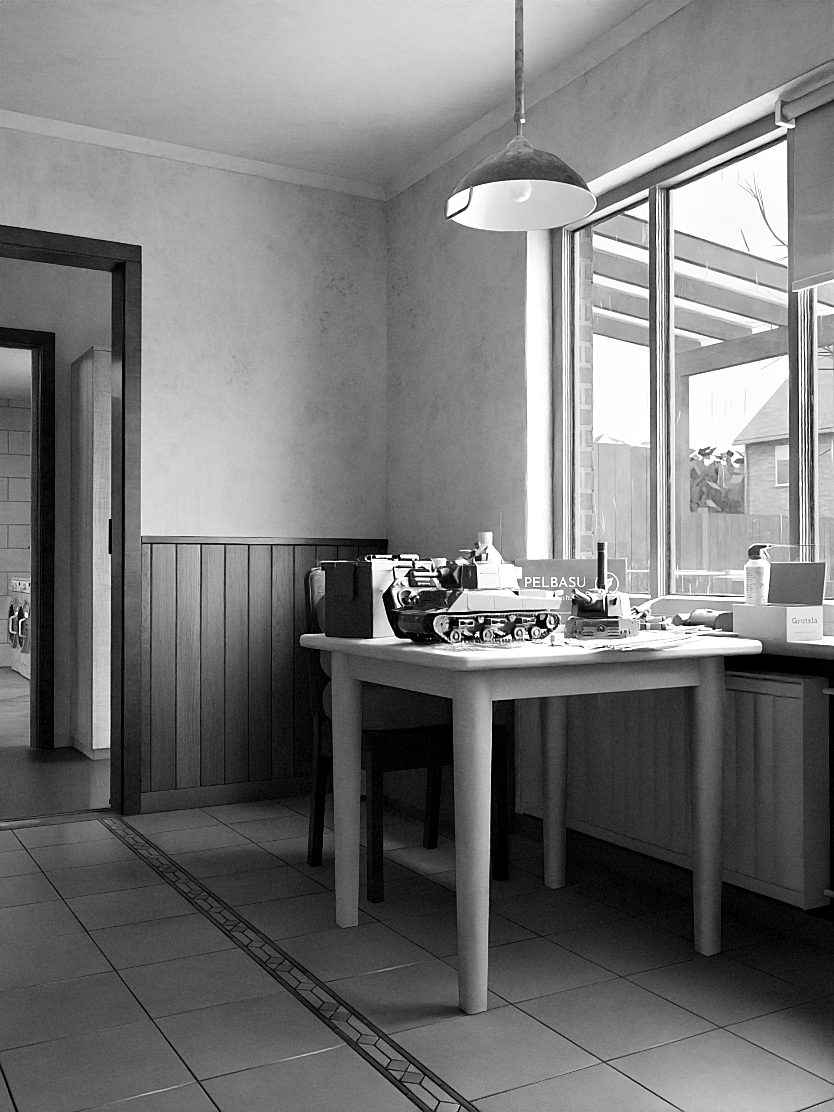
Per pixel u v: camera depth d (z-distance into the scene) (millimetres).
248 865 3272
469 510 3939
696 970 2412
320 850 3258
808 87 2689
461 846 2188
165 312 4051
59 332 5483
